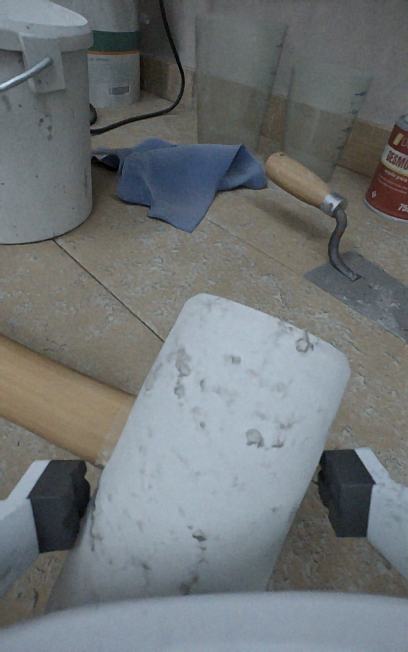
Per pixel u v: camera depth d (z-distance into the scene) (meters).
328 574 0.182
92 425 0.103
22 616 0.164
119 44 0.697
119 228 0.407
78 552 0.093
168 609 0.054
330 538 0.193
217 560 0.080
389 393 0.269
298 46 0.613
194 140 0.651
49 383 0.106
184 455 0.083
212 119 0.762
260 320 0.087
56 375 0.108
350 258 0.400
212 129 0.709
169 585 0.079
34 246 0.367
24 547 0.087
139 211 0.440
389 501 0.084
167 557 0.080
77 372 0.114
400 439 0.241
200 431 0.083
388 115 0.562
